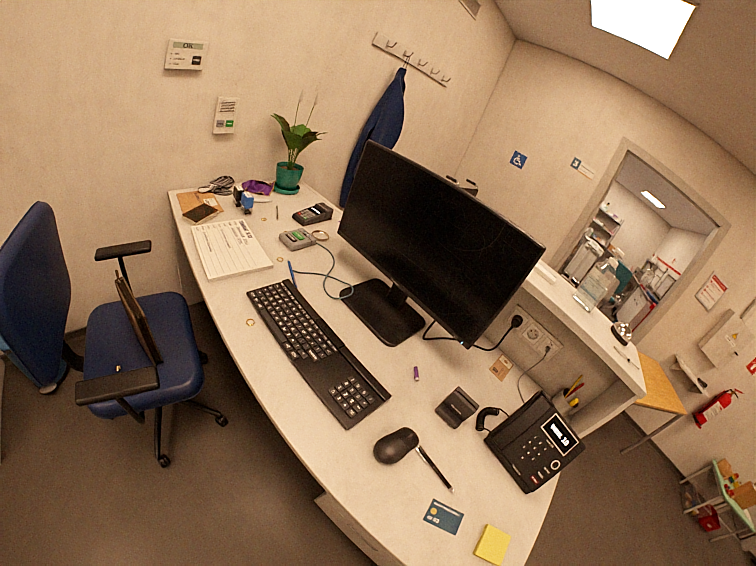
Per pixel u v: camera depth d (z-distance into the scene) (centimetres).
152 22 43.1
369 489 40.9
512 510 41.4
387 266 75.2
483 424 57.7
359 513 36.5
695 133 90.1
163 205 96.1
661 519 85.3
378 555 61.1
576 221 193.8
